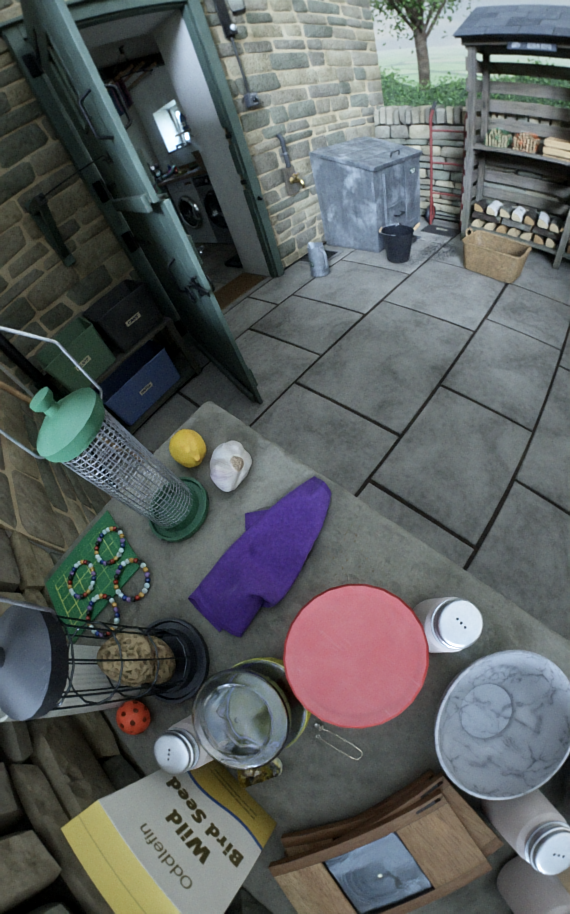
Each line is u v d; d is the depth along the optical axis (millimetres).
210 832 156
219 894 103
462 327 1555
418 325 1626
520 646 247
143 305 1369
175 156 2888
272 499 406
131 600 368
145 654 248
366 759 231
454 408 1299
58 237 1038
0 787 139
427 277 1868
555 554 890
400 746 230
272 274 2275
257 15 853
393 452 1266
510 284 1669
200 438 444
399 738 235
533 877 97
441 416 1295
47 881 91
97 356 1330
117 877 91
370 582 325
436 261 1963
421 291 1793
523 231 1812
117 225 1259
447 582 303
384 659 183
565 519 935
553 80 1823
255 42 991
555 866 75
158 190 2785
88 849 103
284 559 349
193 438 433
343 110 1706
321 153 1705
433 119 1627
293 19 960
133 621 361
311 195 2083
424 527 1080
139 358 1777
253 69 1125
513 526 987
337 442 1356
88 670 250
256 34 953
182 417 1683
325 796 217
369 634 194
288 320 1917
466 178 1629
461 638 187
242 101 1249
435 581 307
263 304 2101
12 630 148
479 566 957
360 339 1664
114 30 643
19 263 1051
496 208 1746
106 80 1394
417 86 3231
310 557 356
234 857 142
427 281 1842
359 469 1266
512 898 91
